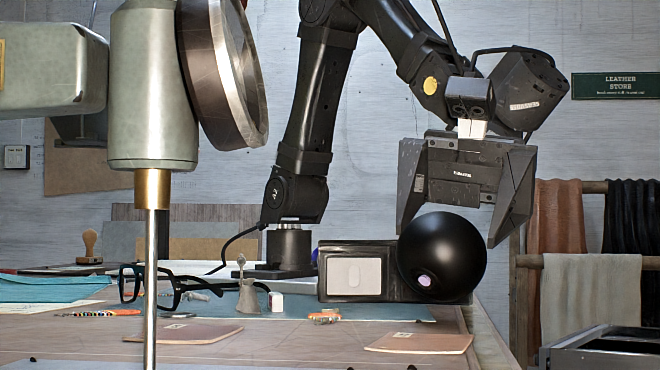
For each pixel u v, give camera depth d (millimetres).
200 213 4267
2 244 4400
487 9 4150
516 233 3905
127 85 418
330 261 975
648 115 4037
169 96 420
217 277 1161
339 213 4196
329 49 1131
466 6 4163
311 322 792
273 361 565
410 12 1050
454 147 859
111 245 4298
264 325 765
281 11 4273
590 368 2391
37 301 933
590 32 4086
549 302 3561
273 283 1107
